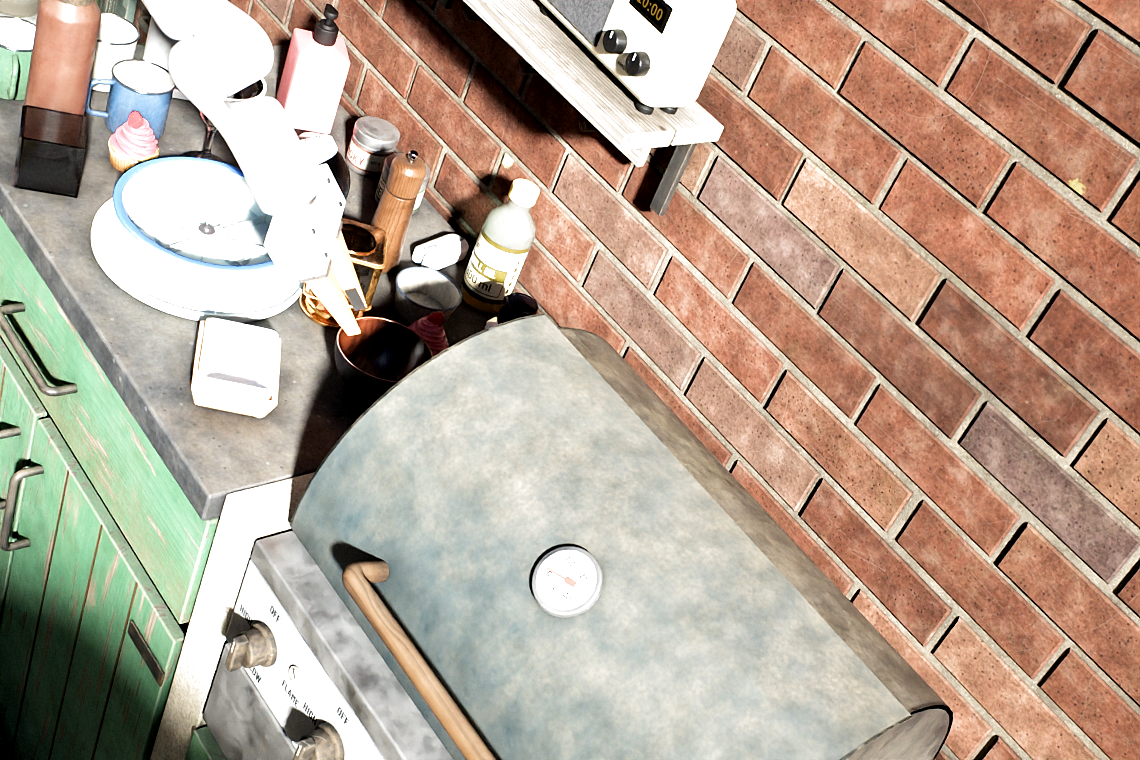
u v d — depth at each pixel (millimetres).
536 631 1374
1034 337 1511
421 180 1935
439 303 1995
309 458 1682
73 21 1829
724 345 1831
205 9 1510
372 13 2262
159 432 1644
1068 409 1494
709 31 1627
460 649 1410
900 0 1562
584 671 1344
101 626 1888
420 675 1365
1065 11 1426
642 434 1505
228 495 1594
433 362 1534
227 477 1613
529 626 1378
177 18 1513
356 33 2294
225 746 1687
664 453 1494
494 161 2101
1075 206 1457
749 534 1470
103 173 1960
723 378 1842
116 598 1838
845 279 1676
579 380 1538
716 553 1406
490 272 1982
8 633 2146
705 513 1443
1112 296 1440
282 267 1600
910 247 1607
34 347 1898
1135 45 1385
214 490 1592
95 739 1966
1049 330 1497
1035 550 1551
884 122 1601
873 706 1318
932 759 1569
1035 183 1481
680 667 1325
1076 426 1491
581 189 1975
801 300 1733
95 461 1815
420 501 1467
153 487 1706
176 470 1629
